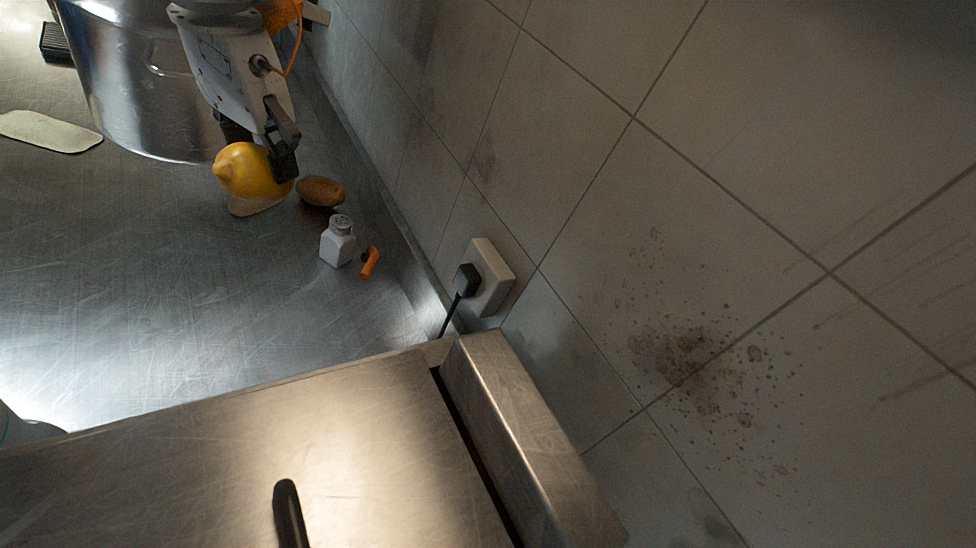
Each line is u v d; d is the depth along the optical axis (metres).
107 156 0.705
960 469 0.219
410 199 0.726
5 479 0.214
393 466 0.297
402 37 0.666
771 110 0.266
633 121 0.347
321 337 0.625
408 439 0.316
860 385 0.248
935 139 0.209
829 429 0.264
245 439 0.271
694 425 0.341
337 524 0.259
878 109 0.225
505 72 0.472
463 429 0.388
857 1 0.226
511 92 0.468
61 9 0.471
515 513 0.298
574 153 0.405
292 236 0.747
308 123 1.042
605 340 0.406
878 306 0.236
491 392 0.312
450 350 0.346
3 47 0.791
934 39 0.205
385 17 0.706
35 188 0.608
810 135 0.251
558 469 0.289
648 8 0.323
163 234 0.641
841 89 0.236
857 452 0.254
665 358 0.354
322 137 1.022
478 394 0.318
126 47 0.483
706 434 0.333
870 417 0.246
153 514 0.228
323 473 0.276
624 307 0.382
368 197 0.844
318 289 0.686
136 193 0.675
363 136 0.872
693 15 0.296
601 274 0.399
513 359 0.345
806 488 0.280
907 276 0.225
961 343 0.212
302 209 0.808
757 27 0.265
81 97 0.781
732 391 0.311
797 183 0.260
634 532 0.410
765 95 0.267
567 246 0.431
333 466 0.281
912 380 0.229
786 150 0.262
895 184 0.224
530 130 0.452
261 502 0.251
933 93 0.208
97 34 0.473
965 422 0.215
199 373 0.519
